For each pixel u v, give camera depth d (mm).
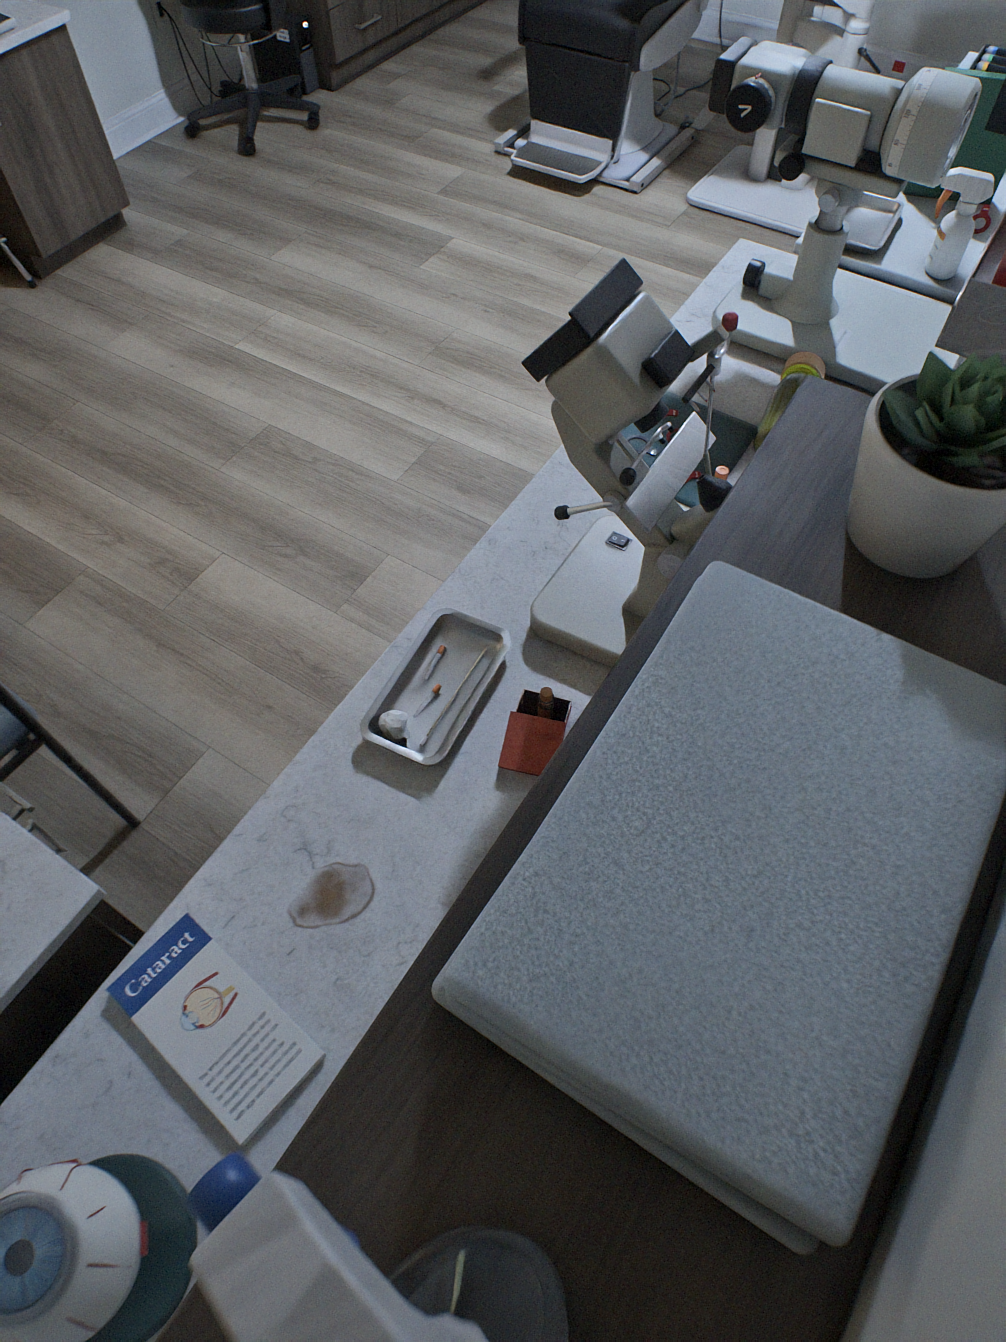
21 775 1905
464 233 3105
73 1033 787
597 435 796
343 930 838
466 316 2820
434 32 4163
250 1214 158
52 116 2696
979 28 3461
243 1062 761
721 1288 274
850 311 1327
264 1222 156
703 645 370
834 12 2675
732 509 467
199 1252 155
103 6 3188
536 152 3268
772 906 307
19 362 2742
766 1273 276
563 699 958
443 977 321
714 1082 275
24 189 2731
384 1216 288
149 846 1807
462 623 1025
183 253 3076
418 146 3489
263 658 2071
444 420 2535
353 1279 146
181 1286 667
